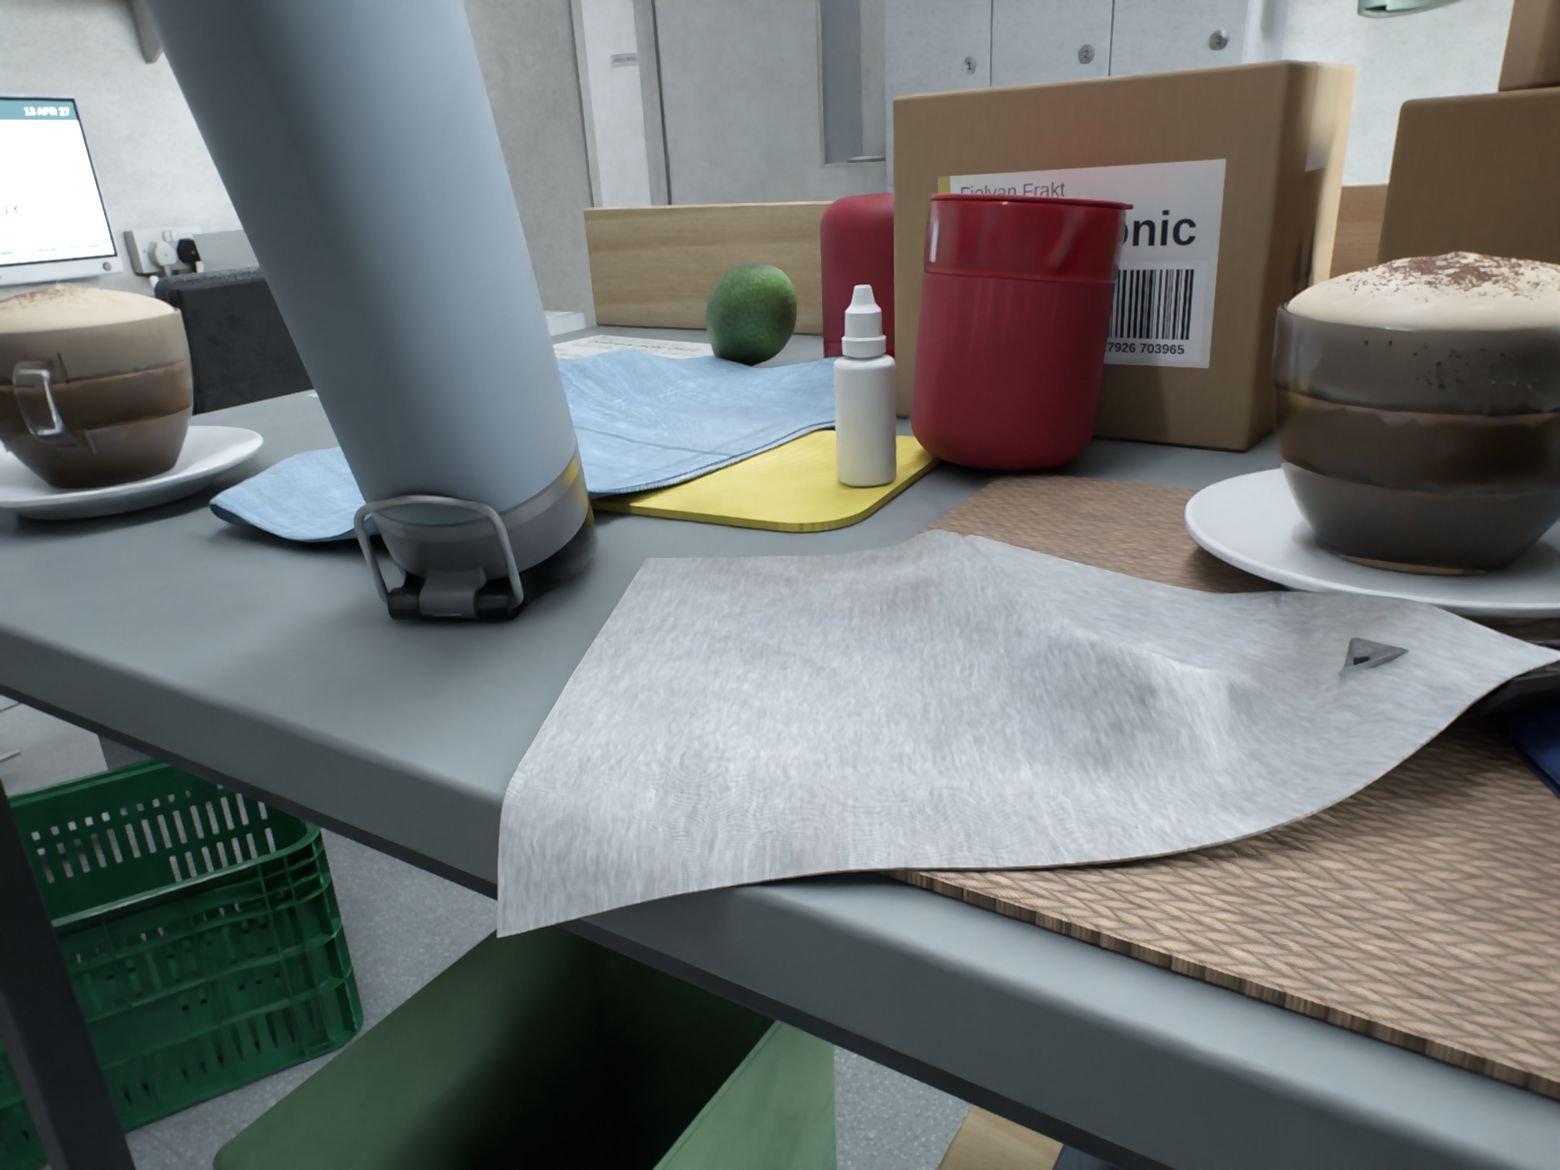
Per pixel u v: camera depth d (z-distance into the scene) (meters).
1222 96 0.499
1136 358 0.559
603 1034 1.139
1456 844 0.239
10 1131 1.275
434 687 0.346
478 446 0.360
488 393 0.352
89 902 1.554
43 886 1.519
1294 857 0.237
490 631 0.385
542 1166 1.086
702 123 3.616
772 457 0.568
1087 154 0.541
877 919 0.231
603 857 0.260
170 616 0.415
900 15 2.866
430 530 0.379
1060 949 0.219
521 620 0.393
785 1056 0.883
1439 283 0.321
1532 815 0.247
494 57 4.584
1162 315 0.544
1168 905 0.224
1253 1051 0.193
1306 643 0.323
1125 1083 0.204
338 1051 1.427
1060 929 0.223
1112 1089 0.206
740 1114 0.833
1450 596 0.322
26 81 2.141
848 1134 1.264
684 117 3.650
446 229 0.317
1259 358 0.529
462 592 0.387
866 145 3.292
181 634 0.398
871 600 0.370
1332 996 0.199
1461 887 0.225
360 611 0.409
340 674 0.358
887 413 0.498
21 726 1.741
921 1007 0.226
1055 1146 1.042
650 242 1.031
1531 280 0.316
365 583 0.437
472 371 0.345
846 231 0.678
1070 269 0.477
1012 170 0.566
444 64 0.299
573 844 0.265
